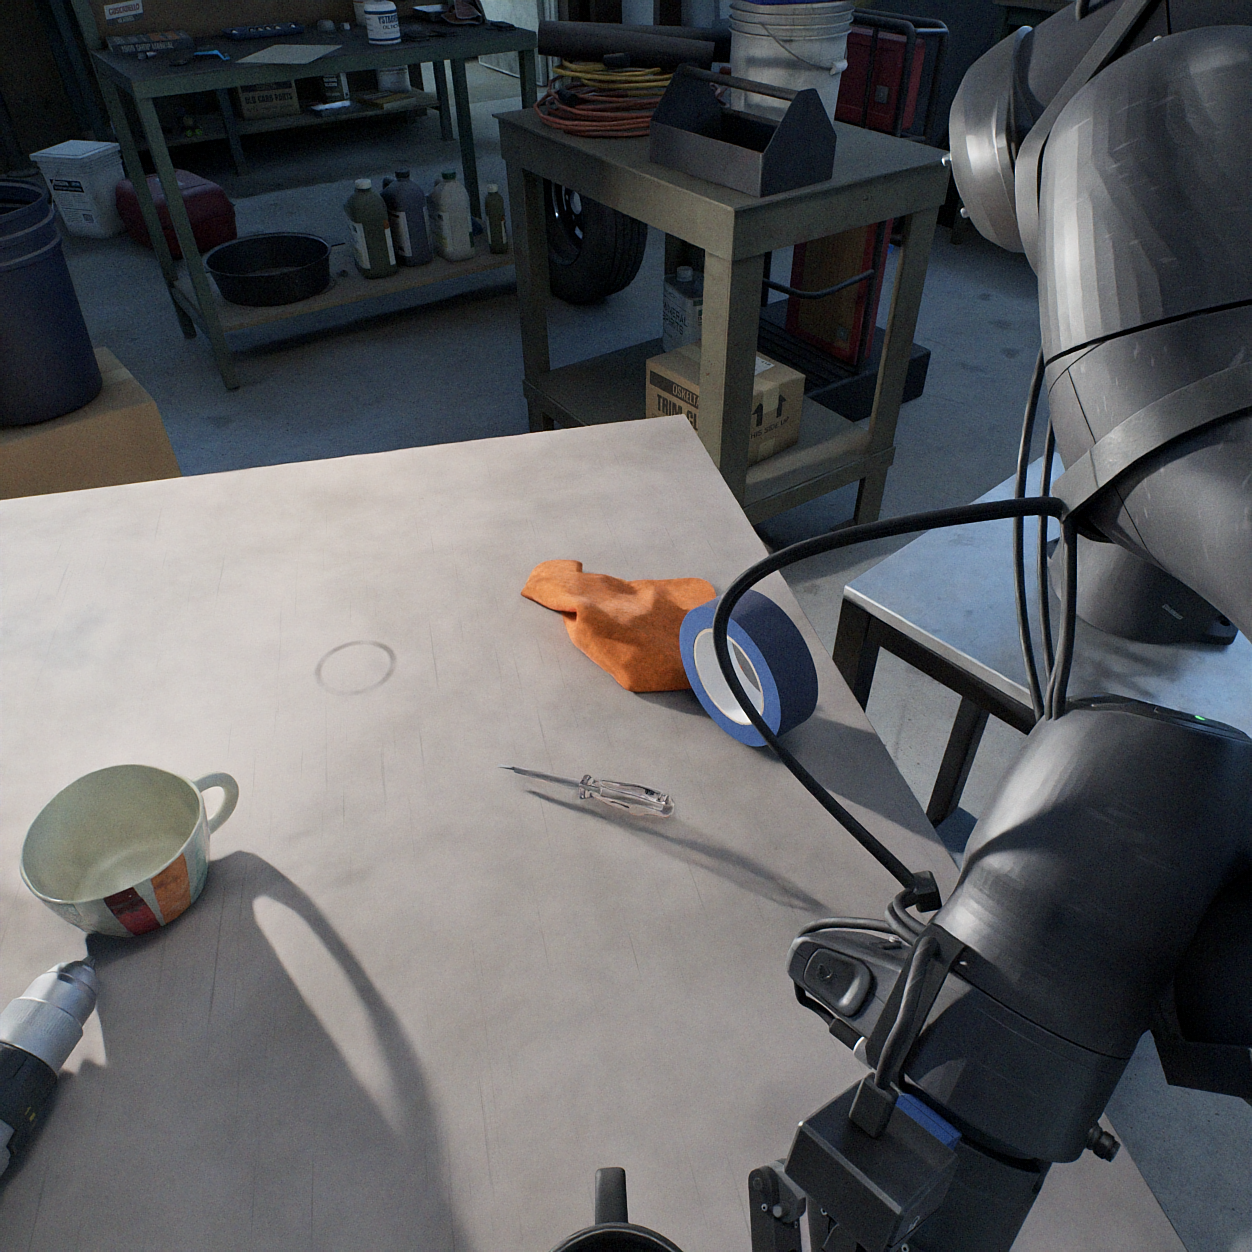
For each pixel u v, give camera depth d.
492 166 4.937
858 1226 0.303
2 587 0.901
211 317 2.810
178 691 0.789
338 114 5.000
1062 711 0.374
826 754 0.729
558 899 0.632
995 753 1.781
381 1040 0.560
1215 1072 0.333
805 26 1.691
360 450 2.677
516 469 1.059
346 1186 0.499
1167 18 0.383
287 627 0.852
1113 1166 0.503
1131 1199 0.491
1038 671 0.805
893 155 1.761
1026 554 0.934
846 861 0.654
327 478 1.048
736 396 1.785
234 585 0.900
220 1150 0.513
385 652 0.824
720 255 1.609
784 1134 0.517
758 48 1.739
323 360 3.136
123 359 3.157
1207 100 0.319
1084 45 0.404
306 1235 0.482
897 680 1.936
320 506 1.004
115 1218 0.488
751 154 1.536
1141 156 0.329
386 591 0.891
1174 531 0.331
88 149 3.957
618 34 1.889
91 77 4.796
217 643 0.836
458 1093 0.536
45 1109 0.531
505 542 0.950
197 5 2.819
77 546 0.952
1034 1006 0.344
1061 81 0.408
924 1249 0.355
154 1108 0.531
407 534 0.963
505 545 0.946
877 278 2.494
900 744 1.801
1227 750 0.342
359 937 0.612
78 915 0.565
